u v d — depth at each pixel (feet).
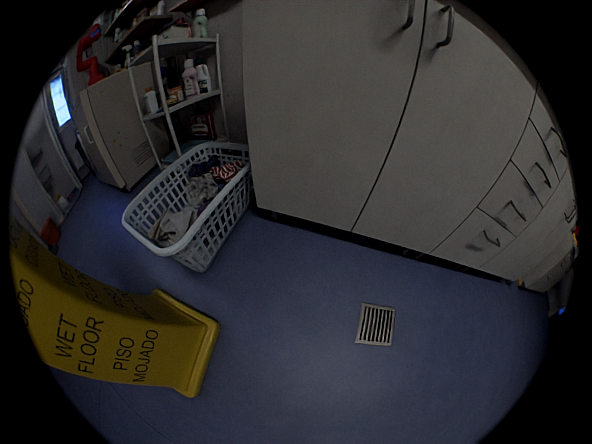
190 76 1.596
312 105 0.918
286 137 1.170
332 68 0.677
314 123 1.021
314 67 0.700
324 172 1.324
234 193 1.800
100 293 0.466
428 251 1.597
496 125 0.364
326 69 0.693
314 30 0.485
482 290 1.567
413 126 0.774
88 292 0.346
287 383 1.119
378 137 0.943
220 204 1.722
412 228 1.441
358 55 0.557
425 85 0.525
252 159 1.426
